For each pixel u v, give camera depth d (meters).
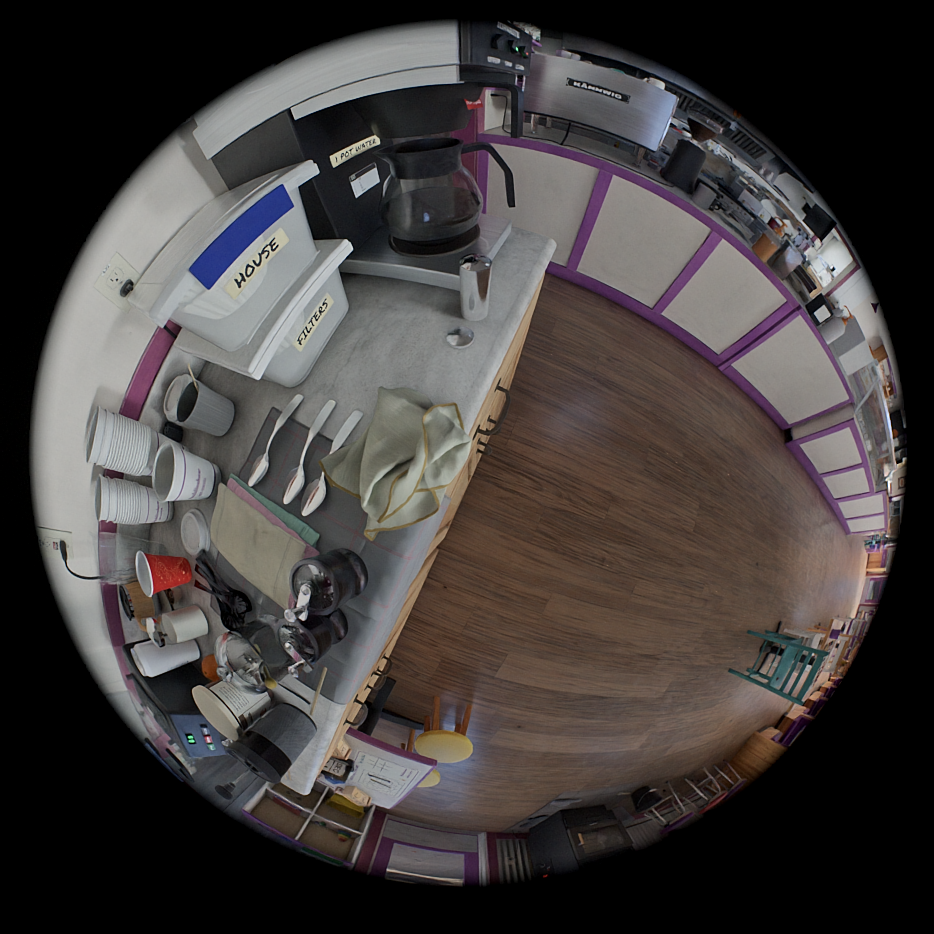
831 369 0.506
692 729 0.768
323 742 0.225
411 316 0.370
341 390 0.346
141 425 0.209
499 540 1.172
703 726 0.752
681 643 1.003
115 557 0.183
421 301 0.376
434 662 1.044
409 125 0.131
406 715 0.960
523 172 0.855
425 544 0.386
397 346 0.359
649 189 0.627
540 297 1.452
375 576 0.295
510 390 1.318
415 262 0.342
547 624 1.082
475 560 1.155
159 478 0.223
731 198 0.948
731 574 1.074
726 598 1.040
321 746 0.222
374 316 0.372
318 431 0.322
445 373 0.348
